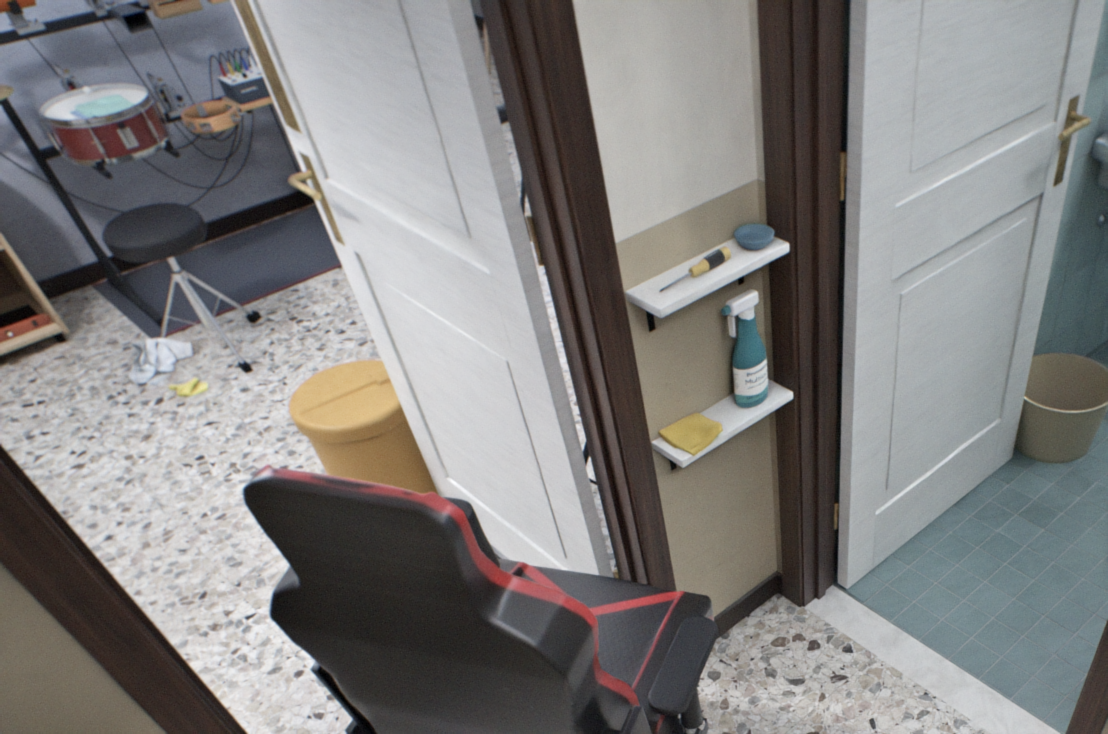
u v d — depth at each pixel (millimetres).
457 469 2552
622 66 1435
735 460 2185
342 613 1373
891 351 2164
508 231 1583
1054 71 2044
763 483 2321
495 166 1504
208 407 3293
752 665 2470
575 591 2024
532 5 1277
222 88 3699
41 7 3353
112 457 3114
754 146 1716
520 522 2439
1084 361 3001
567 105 1389
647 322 1754
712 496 2194
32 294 3563
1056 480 2948
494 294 1757
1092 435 2948
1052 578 2661
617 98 1458
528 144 1448
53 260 3767
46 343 3594
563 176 1460
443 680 1462
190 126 3502
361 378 2686
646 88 1487
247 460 3089
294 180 1994
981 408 2664
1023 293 2481
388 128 1677
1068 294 3021
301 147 1995
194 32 3709
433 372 2244
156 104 3428
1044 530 2794
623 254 1628
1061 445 2932
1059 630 2531
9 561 1166
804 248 1807
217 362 3482
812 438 2182
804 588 2546
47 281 3779
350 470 2665
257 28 1800
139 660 1360
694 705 1815
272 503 1206
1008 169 2100
